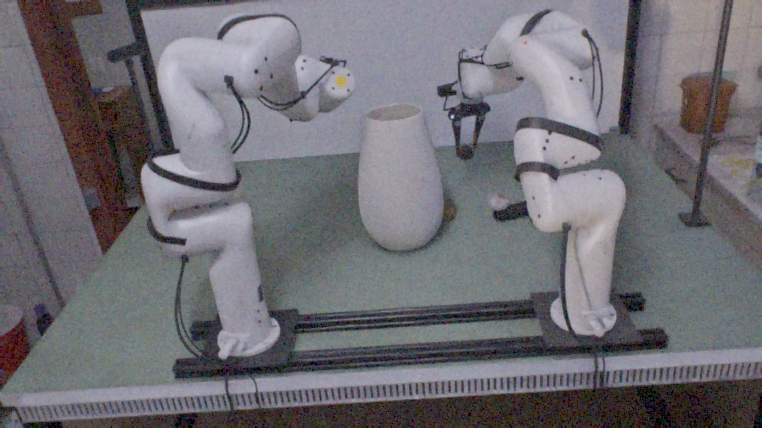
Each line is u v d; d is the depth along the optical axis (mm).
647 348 1222
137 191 4064
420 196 1523
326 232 1752
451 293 1446
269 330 1289
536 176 1105
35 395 1263
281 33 1056
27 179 2494
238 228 1148
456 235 1677
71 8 3651
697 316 1302
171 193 1062
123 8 3662
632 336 1210
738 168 1960
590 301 1206
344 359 1238
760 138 1706
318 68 1356
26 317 2805
